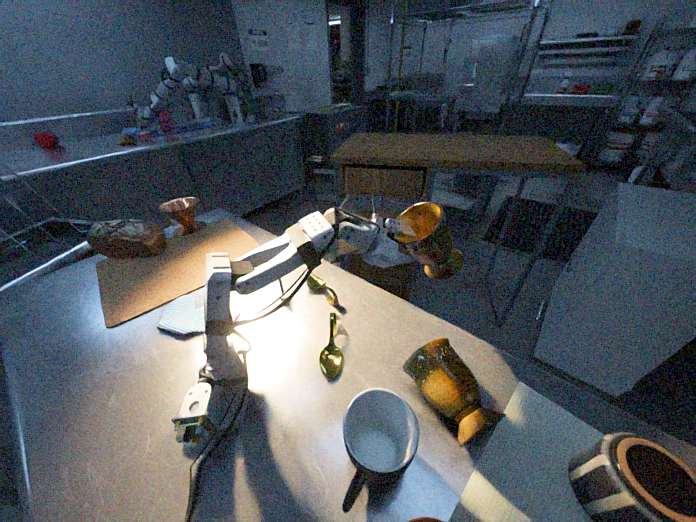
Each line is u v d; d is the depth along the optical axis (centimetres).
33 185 144.6
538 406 39.2
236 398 40.0
